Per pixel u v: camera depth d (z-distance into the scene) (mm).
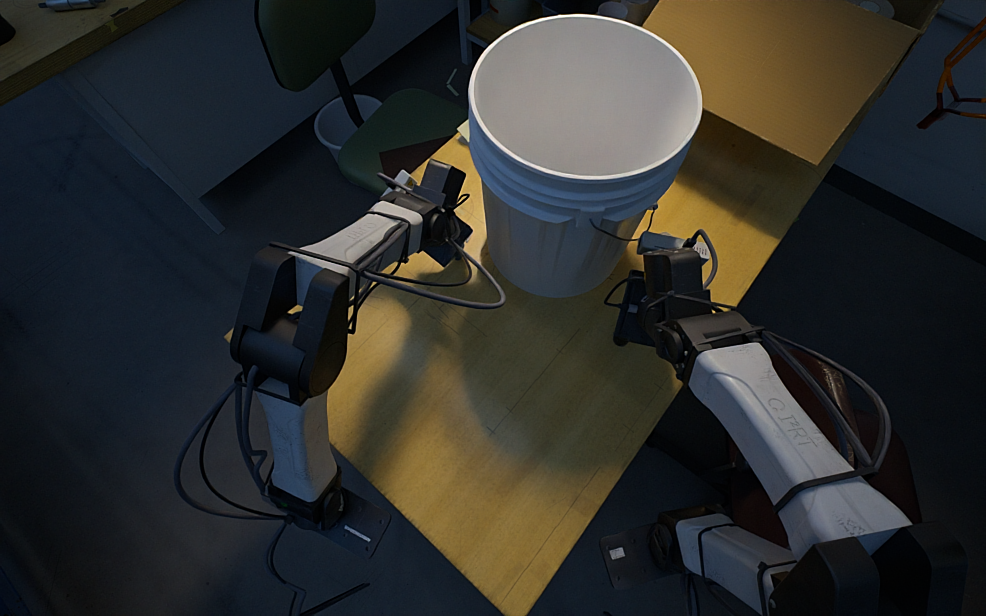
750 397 400
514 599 666
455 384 801
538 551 692
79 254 1914
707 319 475
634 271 649
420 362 818
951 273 1841
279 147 2151
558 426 769
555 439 760
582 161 903
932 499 1494
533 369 811
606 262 778
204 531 1474
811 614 316
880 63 759
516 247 748
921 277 1835
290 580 1414
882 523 312
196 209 1798
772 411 385
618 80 730
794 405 390
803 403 780
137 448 1584
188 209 2006
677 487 1516
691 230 930
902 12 921
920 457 1549
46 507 1507
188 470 1552
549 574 679
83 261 1900
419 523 709
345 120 1975
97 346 1742
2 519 1493
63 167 2112
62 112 2258
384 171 1414
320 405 515
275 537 644
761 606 394
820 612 307
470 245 919
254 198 2028
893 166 1813
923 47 1506
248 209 2003
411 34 2132
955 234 1841
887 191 1894
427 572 1420
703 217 943
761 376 414
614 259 795
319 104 1963
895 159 1791
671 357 489
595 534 1460
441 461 747
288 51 1165
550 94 778
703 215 945
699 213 947
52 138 2187
